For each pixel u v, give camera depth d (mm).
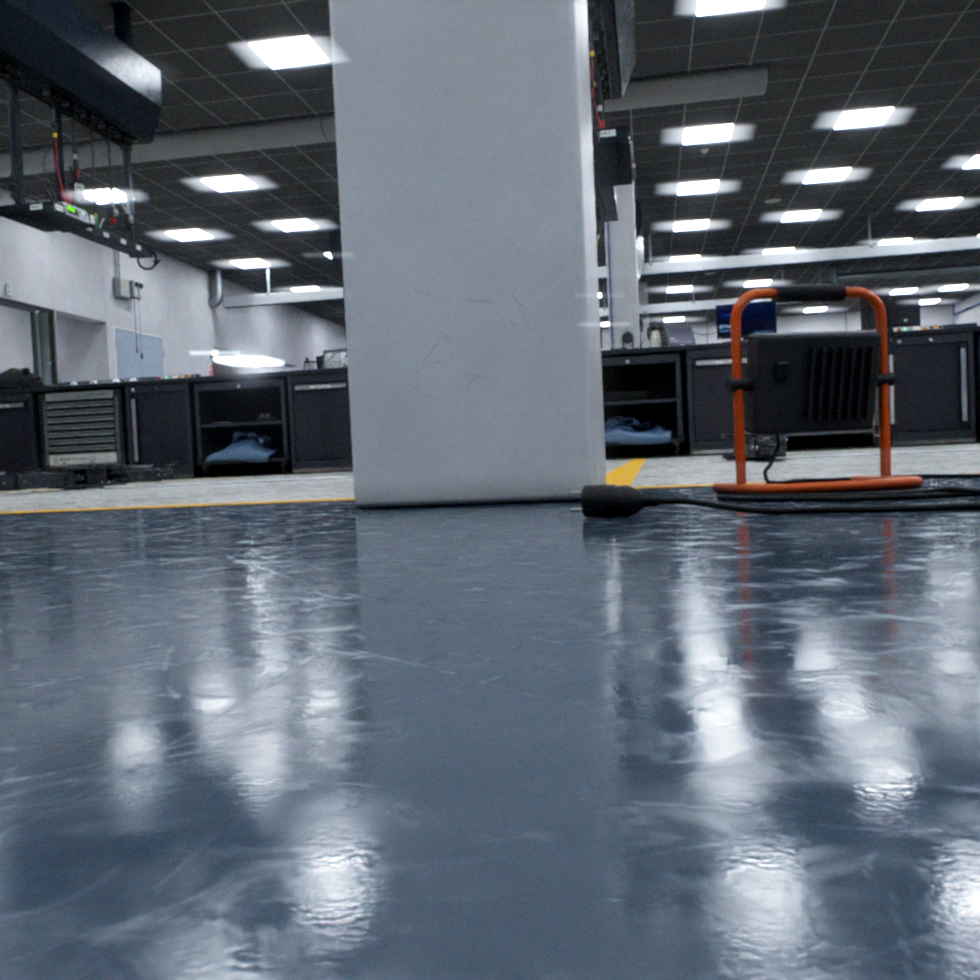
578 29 1478
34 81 6584
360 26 1469
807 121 11365
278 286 20193
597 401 1601
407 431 1485
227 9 7935
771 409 1440
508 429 1458
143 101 7612
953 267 20322
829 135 11922
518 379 1452
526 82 1429
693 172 13250
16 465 9829
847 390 1450
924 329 8234
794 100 10640
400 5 1457
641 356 8680
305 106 10155
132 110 7525
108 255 14936
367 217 1481
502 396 1457
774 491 1355
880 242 18508
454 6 1443
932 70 9963
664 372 9205
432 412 1477
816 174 13605
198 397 9447
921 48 9387
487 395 1461
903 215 16385
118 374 15100
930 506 942
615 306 12119
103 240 7341
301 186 13052
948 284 24059
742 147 12240
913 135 12068
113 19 8017
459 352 1466
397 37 1460
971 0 8395
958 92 10636
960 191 14952
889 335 8237
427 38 1452
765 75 9643
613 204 6974
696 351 8581
